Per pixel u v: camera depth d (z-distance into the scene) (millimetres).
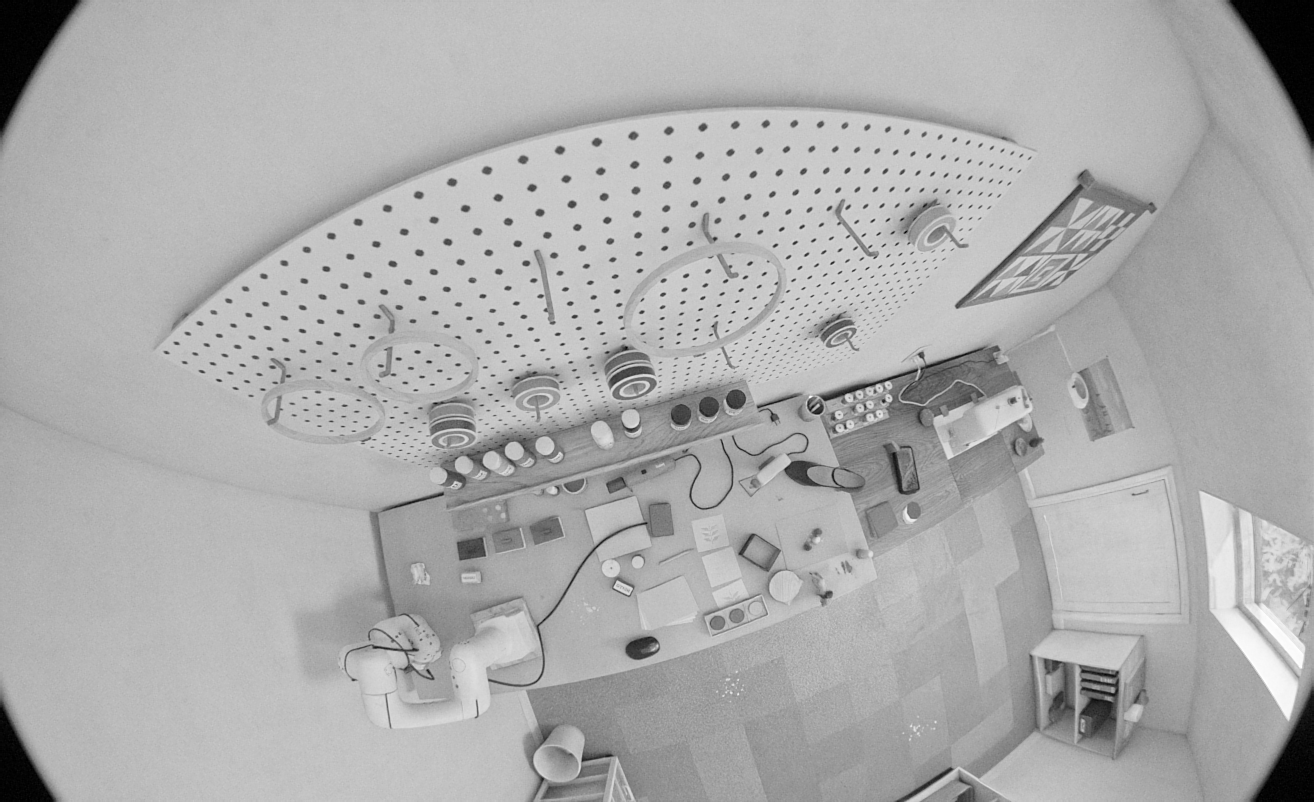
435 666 861
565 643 901
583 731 1520
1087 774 618
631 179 245
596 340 452
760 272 407
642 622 922
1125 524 1069
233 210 146
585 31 154
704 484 1040
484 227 244
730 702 1574
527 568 965
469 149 209
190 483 397
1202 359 429
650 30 162
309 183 170
